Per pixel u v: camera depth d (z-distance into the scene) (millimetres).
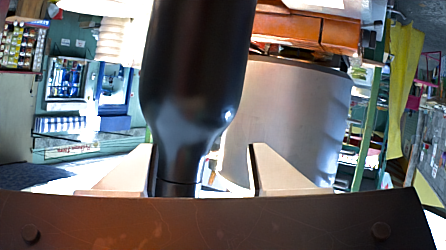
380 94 3737
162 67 213
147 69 221
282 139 627
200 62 209
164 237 89
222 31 210
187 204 97
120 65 8069
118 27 735
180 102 213
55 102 5853
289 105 619
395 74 2830
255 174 141
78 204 95
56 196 97
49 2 2887
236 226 92
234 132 681
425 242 85
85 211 94
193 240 89
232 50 217
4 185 3706
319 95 618
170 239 89
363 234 90
